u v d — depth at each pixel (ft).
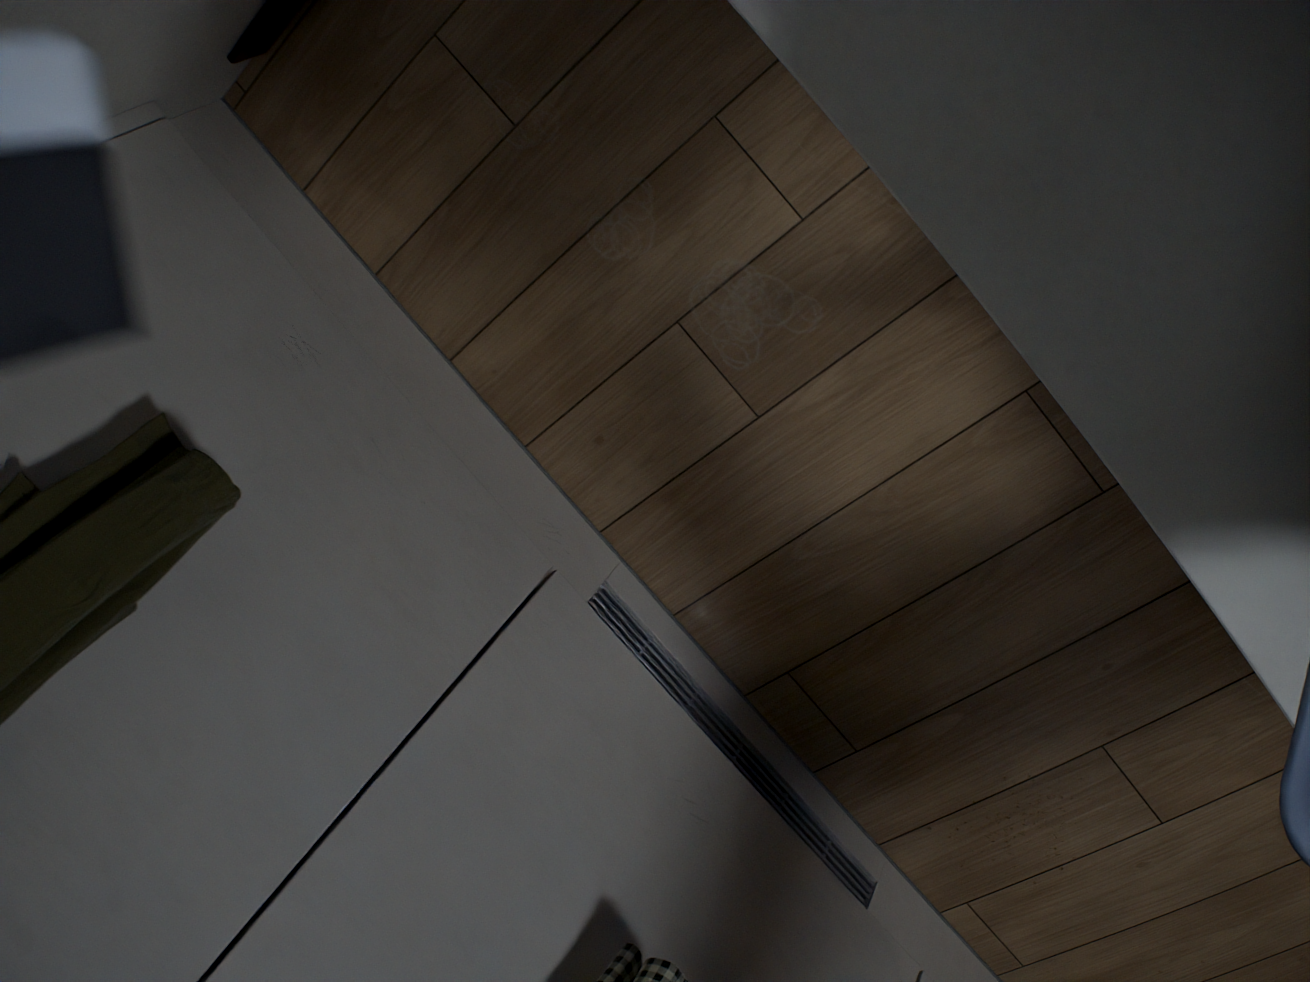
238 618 3.312
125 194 3.700
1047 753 4.507
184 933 2.777
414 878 3.300
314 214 4.525
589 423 4.560
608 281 4.261
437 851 3.393
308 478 3.707
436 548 3.929
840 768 4.890
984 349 3.891
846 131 1.276
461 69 4.079
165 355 3.541
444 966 3.224
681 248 4.106
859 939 4.382
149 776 2.914
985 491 4.116
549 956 3.469
